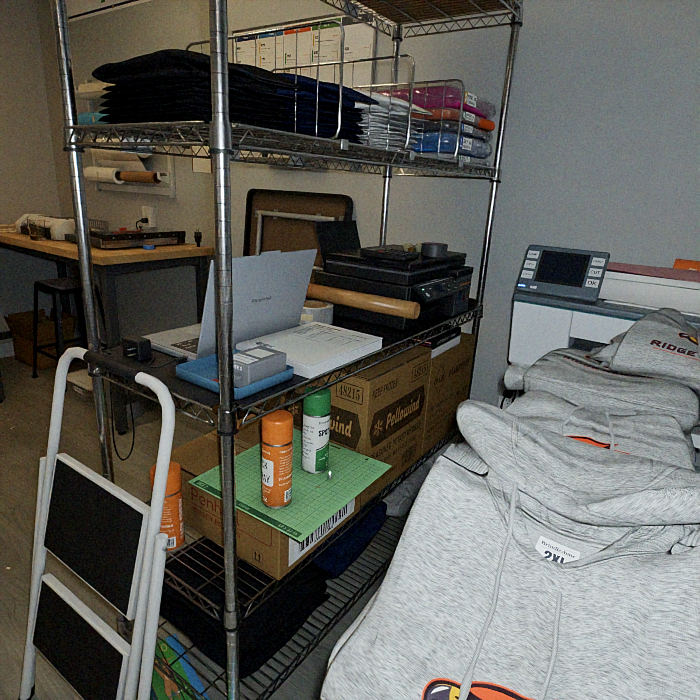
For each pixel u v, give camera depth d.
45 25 3.218
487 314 1.961
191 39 2.529
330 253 1.487
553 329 1.302
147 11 2.664
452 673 0.488
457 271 1.551
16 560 1.705
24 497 2.033
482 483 0.573
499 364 1.977
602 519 0.509
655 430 0.692
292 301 1.248
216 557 1.348
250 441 1.343
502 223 1.851
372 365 1.235
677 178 1.525
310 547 1.170
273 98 0.960
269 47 2.255
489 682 0.479
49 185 3.522
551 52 1.642
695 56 1.439
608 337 1.230
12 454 2.333
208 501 1.174
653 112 1.523
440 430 1.724
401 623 0.528
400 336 1.367
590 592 0.465
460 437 1.963
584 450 0.630
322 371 1.068
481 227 1.899
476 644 0.506
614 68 1.554
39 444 2.430
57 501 1.123
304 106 1.028
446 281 1.504
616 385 0.882
